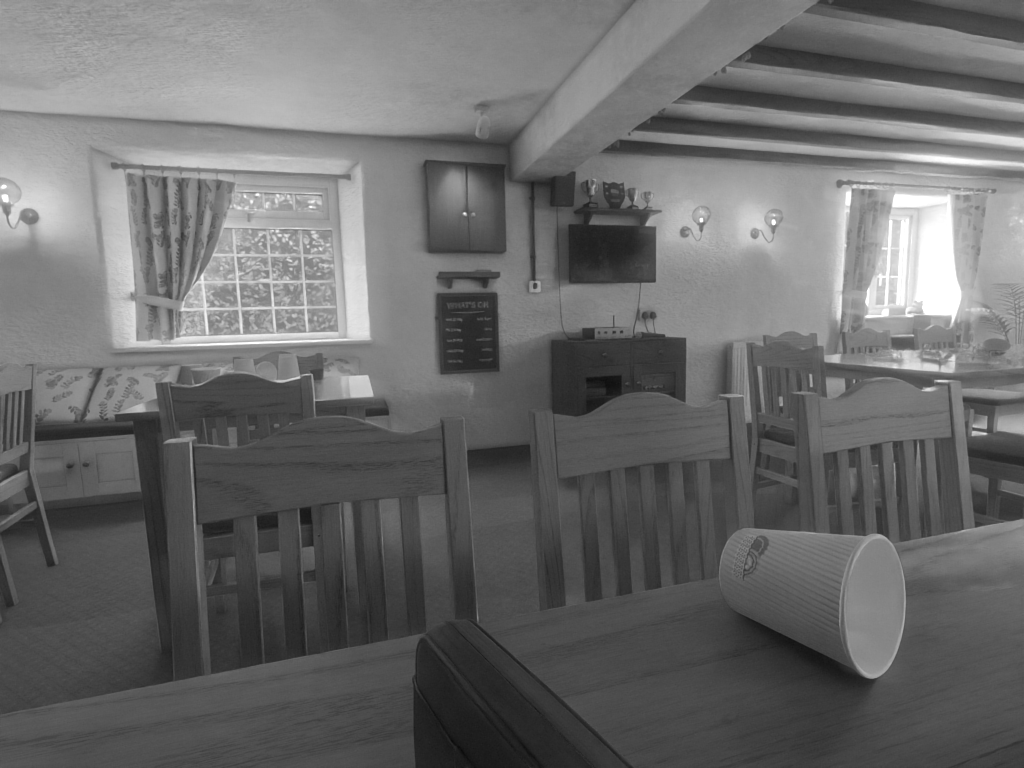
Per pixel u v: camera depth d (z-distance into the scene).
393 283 3.610
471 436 3.881
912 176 4.810
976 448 1.935
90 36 2.210
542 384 3.998
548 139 3.009
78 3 1.979
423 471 0.688
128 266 3.295
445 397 3.797
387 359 3.652
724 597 0.397
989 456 1.890
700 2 1.693
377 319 3.604
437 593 1.866
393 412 3.703
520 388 3.950
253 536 0.633
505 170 3.748
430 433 0.693
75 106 2.893
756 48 2.413
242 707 0.323
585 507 0.765
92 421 2.915
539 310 3.927
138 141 3.110
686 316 4.291
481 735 0.188
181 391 1.278
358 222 3.577
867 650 0.354
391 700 0.325
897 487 2.137
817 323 4.676
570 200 3.720
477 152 3.677
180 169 3.257
